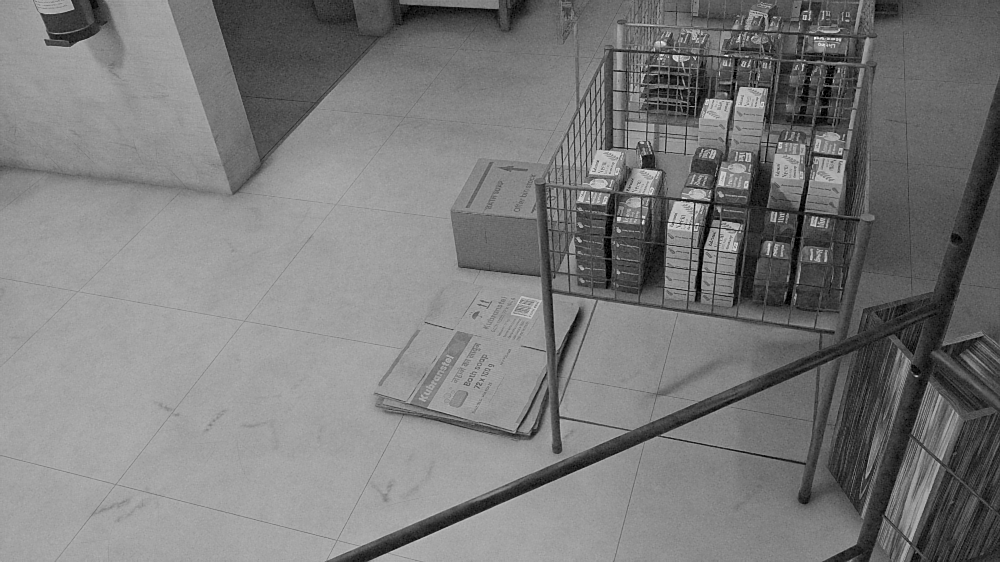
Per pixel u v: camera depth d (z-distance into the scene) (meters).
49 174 3.298
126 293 2.701
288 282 2.675
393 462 2.107
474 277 2.617
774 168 1.739
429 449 2.128
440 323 2.428
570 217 1.874
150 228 2.963
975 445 1.520
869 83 1.782
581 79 3.520
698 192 1.756
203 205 3.045
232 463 2.146
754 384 1.133
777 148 1.855
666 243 1.608
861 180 1.608
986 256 2.496
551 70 3.603
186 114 2.902
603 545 1.885
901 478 1.692
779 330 2.338
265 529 1.990
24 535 2.034
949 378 1.831
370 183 3.062
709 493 1.963
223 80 2.939
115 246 2.899
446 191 2.984
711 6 3.817
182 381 2.382
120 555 1.969
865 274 2.480
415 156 3.175
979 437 1.508
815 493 1.940
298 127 3.414
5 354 2.529
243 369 2.398
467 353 2.328
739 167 1.691
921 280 2.442
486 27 3.981
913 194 2.748
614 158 1.752
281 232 2.880
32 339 2.571
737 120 1.891
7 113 3.180
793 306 1.677
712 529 1.892
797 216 1.781
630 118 2.270
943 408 1.511
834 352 1.166
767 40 2.229
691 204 1.670
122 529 2.023
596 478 2.021
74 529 2.035
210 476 2.121
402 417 2.215
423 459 2.106
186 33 2.731
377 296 2.588
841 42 2.161
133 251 2.869
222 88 2.940
